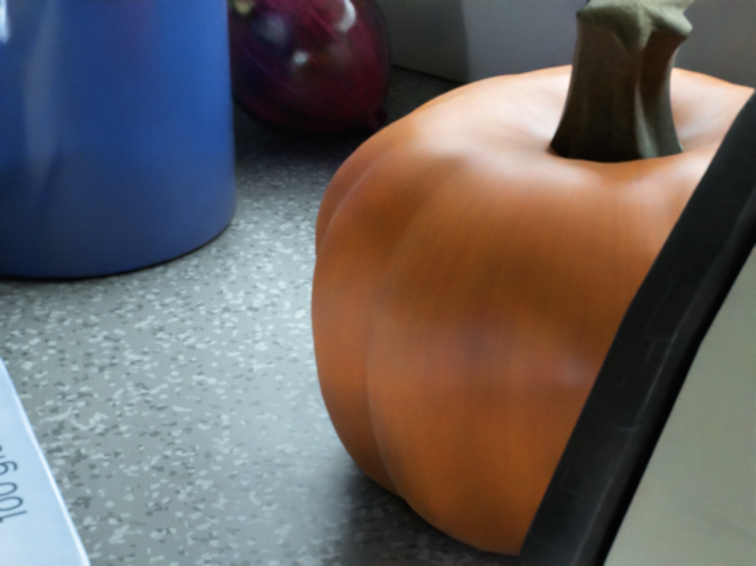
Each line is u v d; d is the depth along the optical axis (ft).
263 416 1.374
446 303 1.054
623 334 0.635
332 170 1.933
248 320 1.550
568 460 0.630
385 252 1.128
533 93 1.289
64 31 1.503
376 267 1.130
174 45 1.577
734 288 0.635
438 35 2.240
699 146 1.179
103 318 1.556
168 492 1.262
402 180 1.150
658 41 1.131
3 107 1.539
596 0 1.126
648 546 0.612
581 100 1.176
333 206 1.250
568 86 1.219
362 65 1.934
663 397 0.627
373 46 1.942
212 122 1.670
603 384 0.632
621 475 0.621
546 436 1.029
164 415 1.377
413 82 2.261
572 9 2.052
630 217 1.040
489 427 1.063
